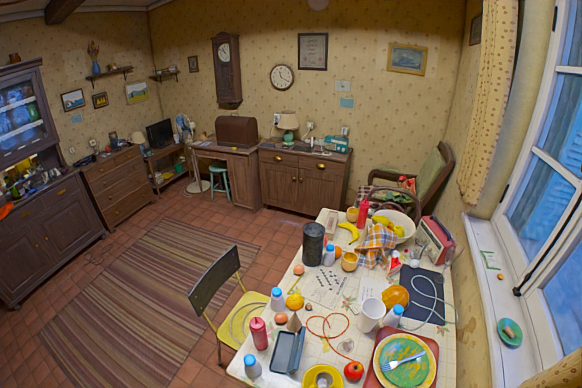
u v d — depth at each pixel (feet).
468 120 4.113
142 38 7.989
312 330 2.719
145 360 4.224
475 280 2.705
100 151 7.977
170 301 5.652
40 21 4.103
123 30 7.049
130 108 8.734
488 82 2.477
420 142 6.518
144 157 9.027
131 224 8.456
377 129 6.927
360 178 8.062
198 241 7.674
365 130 7.114
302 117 7.784
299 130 8.091
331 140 7.114
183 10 7.101
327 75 6.677
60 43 5.069
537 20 1.618
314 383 2.002
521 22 1.793
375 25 5.299
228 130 7.788
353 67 6.226
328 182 7.357
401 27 5.037
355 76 6.349
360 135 7.272
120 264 6.635
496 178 3.030
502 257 2.664
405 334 2.480
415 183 6.410
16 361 3.274
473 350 2.116
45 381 3.179
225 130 7.840
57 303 5.074
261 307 4.046
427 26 4.717
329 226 4.208
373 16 5.177
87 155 7.475
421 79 5.570
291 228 8.268
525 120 2.393
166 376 3.992
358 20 5.403
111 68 7.010
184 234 7.969
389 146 7.035
